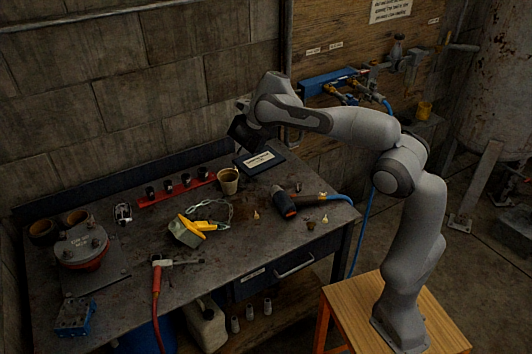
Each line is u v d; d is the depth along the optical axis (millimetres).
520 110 2071
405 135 1033
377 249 2509
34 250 1397
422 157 1003
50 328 1158
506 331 2055
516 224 2444
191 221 1501
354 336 1311
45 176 1482
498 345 1996
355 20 1839
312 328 2087
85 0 1232
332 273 1790
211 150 1779
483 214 2739
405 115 2410
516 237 2423
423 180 987
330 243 1530
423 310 1383
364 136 1000
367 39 1949
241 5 1520
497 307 2166
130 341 1517
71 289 1251
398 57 1986
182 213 1536
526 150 2224
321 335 1644
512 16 1898
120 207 1559
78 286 1260
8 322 1176
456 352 1262
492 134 2214
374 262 2427
